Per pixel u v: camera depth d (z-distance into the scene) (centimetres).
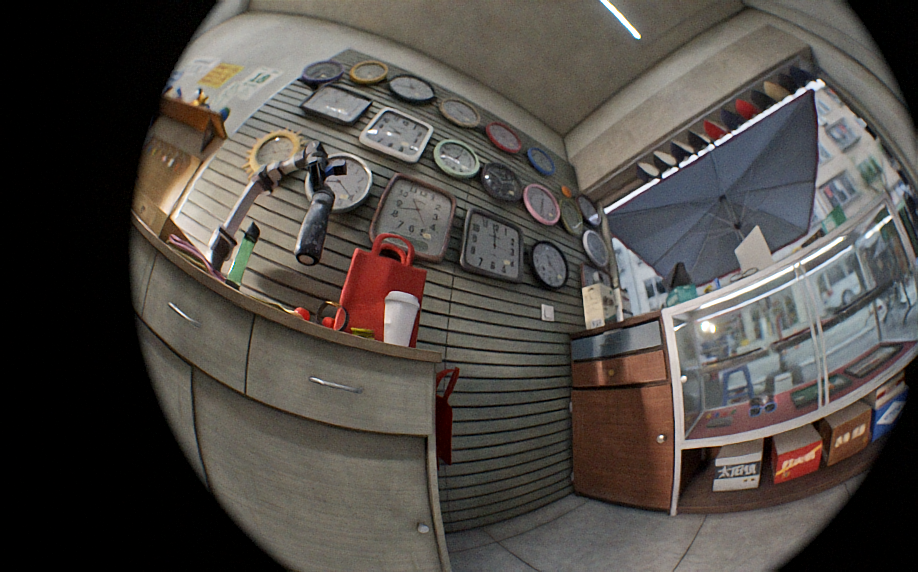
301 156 43.0
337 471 19.0
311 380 22.7
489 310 99.8
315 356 26.9
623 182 194.6
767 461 34.1
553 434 88.9
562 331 121.9
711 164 182.2
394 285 54.9
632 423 73.2
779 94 65.3
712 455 66.1
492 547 32.8
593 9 124.0
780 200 197.8
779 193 191.0
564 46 161.8
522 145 177.9
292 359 23.2
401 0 97.5
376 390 32.3
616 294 138.8
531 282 122.1
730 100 105.2
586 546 32.0
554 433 90.1
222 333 12.5
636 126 170.9
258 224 42.3
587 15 130.4
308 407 21.3
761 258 78.1
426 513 24.1
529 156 168.2
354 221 72.6
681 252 321.9
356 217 73.6
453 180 114.8
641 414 72.3
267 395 15.9
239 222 31.6
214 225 25.4
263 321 21.1
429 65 153.6
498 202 130.6
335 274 61.4
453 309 88.0
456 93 150.1
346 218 70.5
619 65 174.6
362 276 49.9
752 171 193.5
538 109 227.9
